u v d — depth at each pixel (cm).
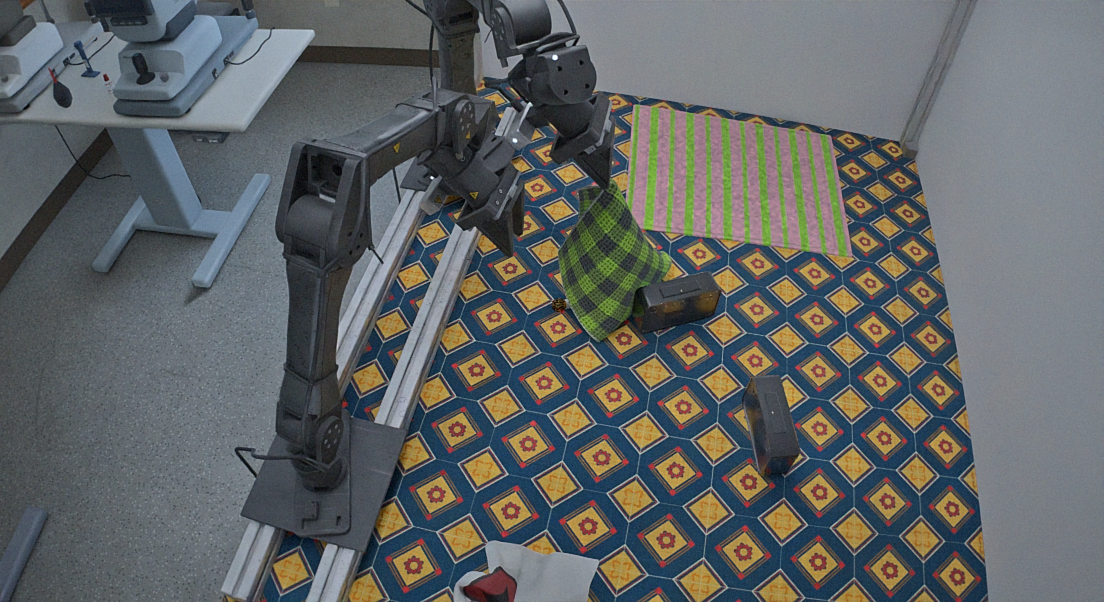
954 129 122.3
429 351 104.8
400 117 79.1
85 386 201.9
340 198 67.9
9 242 229.7
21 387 200.2
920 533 88.4
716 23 136.3
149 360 209.6
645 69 148.9
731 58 141.8
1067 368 75.4
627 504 92.7
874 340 110.8
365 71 318.0
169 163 222.2
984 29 110.9
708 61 143.7
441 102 83.4
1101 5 73.5
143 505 176.8
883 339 110.9
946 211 122.3
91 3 152.4
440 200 97.8
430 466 96.1
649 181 135.0
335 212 68.2
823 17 129.2
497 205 94.6
